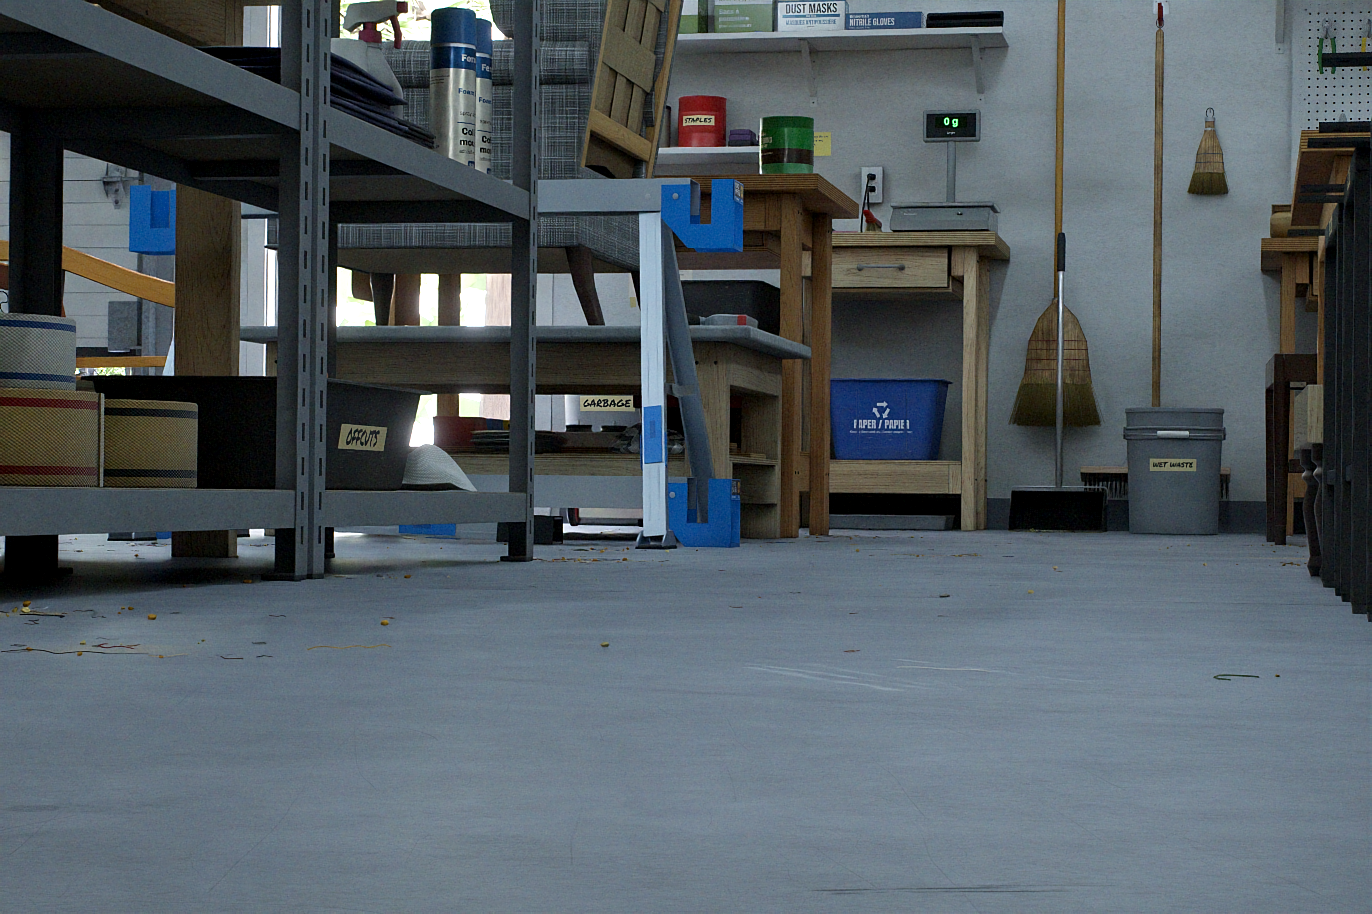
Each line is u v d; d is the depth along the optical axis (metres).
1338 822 0.873
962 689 1.457
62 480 2.603
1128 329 8.881
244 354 9.470
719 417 5.843
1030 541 6.546
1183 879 0.737
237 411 3.238
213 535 4.100
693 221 5.458
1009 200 8.961
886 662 1.687
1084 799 0.930
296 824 0.835
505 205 3.933
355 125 3.274
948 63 9.006
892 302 9.032
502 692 1.396
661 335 5.276
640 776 0.988
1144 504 8.210
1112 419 8.887
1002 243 8.675
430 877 0.724
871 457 8.609
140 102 3.118
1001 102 8.971
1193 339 8.840
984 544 6.043
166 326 9.497
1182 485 8.162
